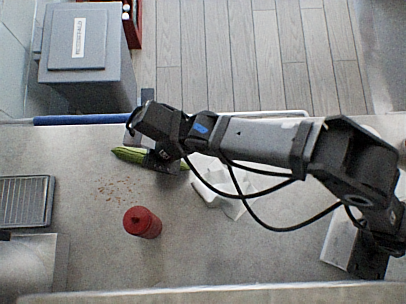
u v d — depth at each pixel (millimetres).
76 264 765
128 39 1870
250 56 1948
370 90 1885
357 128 431
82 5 1359
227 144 516
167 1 2054
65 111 1703
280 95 1877
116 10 1353
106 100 1451
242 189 774
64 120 933
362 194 430
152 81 1901
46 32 1322
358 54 1952
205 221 792
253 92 1883
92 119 934
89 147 844
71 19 1321
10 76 1226
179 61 1938
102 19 1322
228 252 772
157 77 1908
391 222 561
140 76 1909
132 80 1667
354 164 450
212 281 755
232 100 1869
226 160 552
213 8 2041
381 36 1986
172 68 1925
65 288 750
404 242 610
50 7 1355
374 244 710
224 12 2033
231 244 777
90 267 763
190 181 819
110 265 764
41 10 1490
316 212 799
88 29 1308
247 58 1944
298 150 439
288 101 1867
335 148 433
